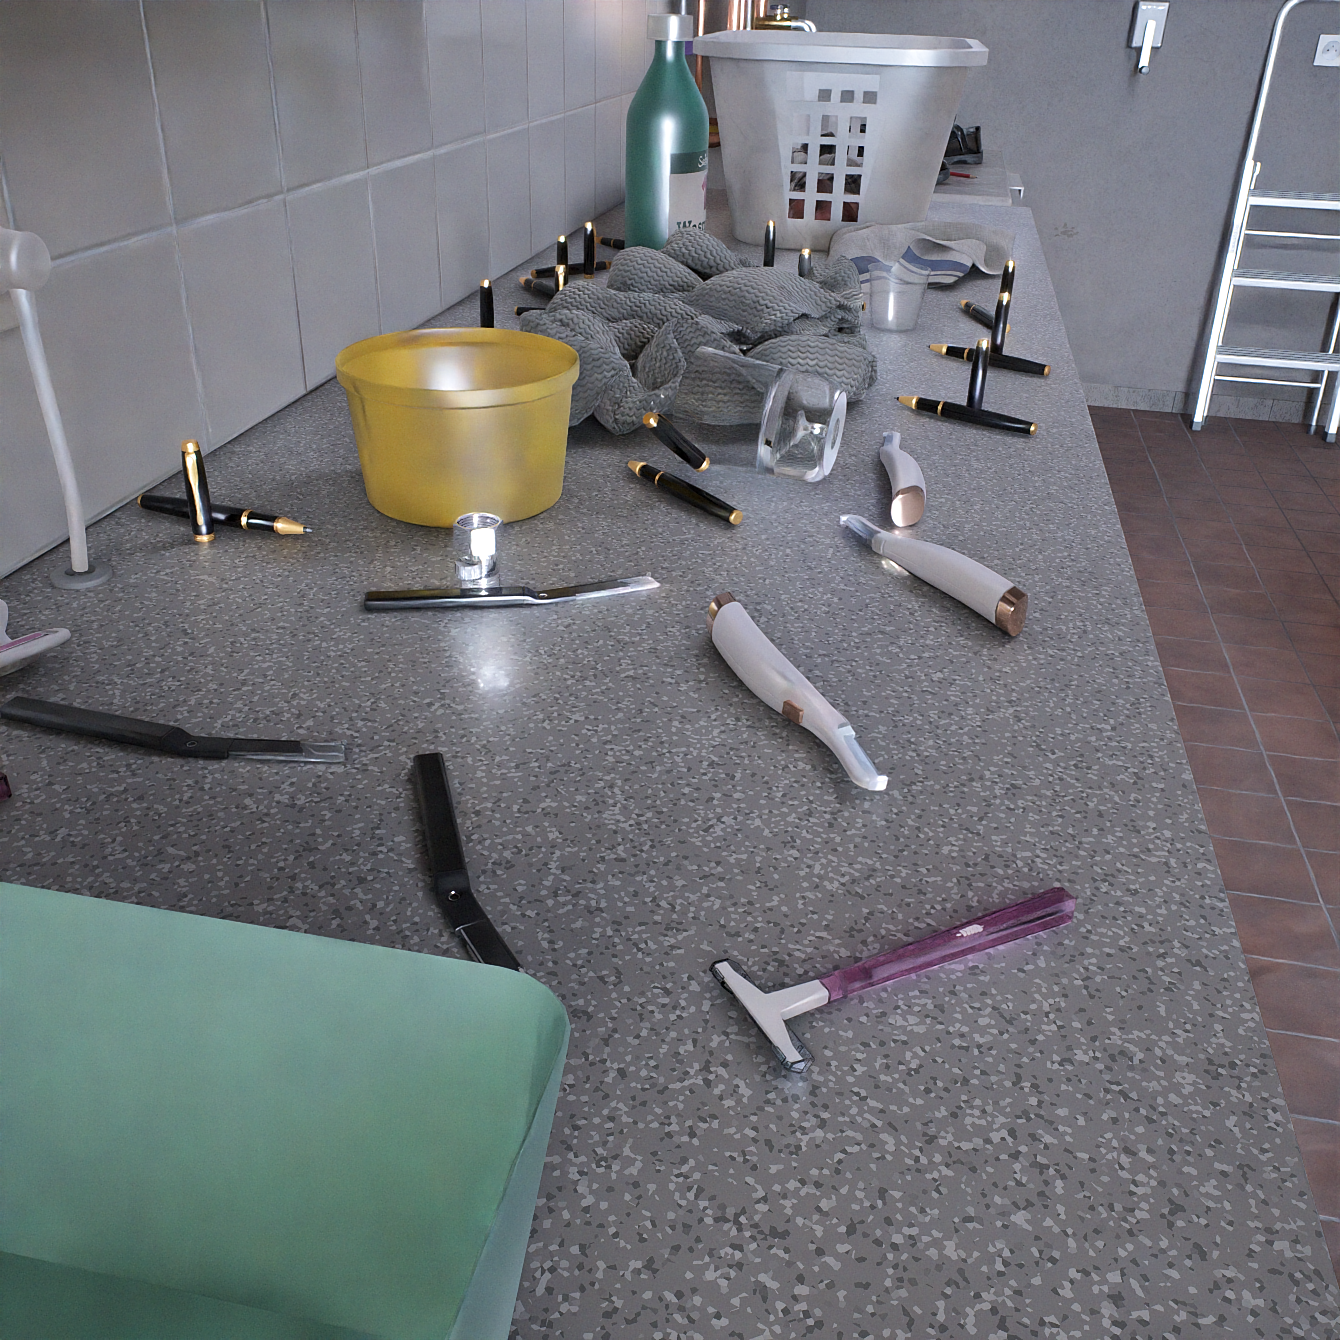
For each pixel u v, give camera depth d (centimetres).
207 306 85.2
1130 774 55.2
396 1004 28.2
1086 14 372.7
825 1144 37.1
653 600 69.3
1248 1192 36.0
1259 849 204.5
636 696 59.9
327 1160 30.0
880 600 70.1
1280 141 377.5
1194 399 416.1
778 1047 39.3
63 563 71.3
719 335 91.5
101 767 53.3
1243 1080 39.7
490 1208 29.5
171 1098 30.4
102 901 29.0
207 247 84.4
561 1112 37.8
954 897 47.3
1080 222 399.0
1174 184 388.6
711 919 45.8
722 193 204.7
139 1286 32.1
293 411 97.0
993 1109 38.4
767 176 157.8
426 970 27.7
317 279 100.0
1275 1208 35.6
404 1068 28.7
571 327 91.9
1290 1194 36.0
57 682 59.5
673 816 51.4
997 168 293.7
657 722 57.9
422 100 115.5
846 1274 33.3
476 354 85.3
